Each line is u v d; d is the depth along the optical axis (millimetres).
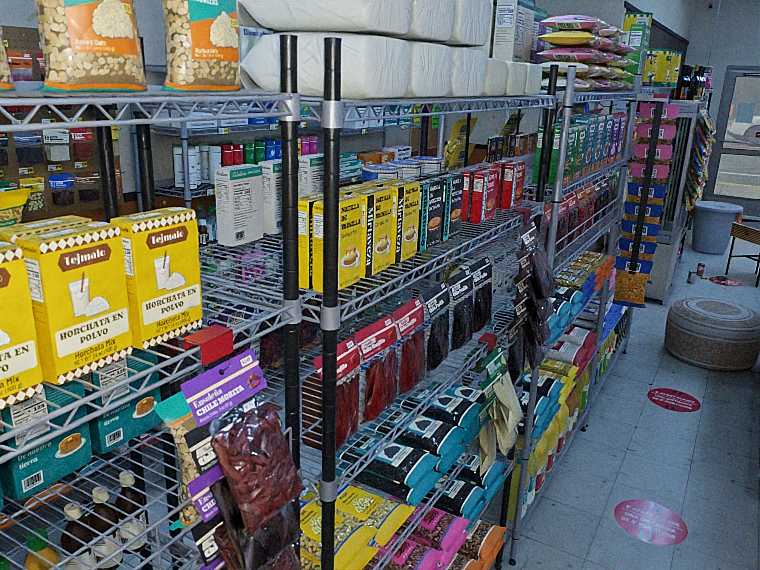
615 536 2690
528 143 2985
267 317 957
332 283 1037
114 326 772
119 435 1164
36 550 1155
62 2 643
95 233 725
